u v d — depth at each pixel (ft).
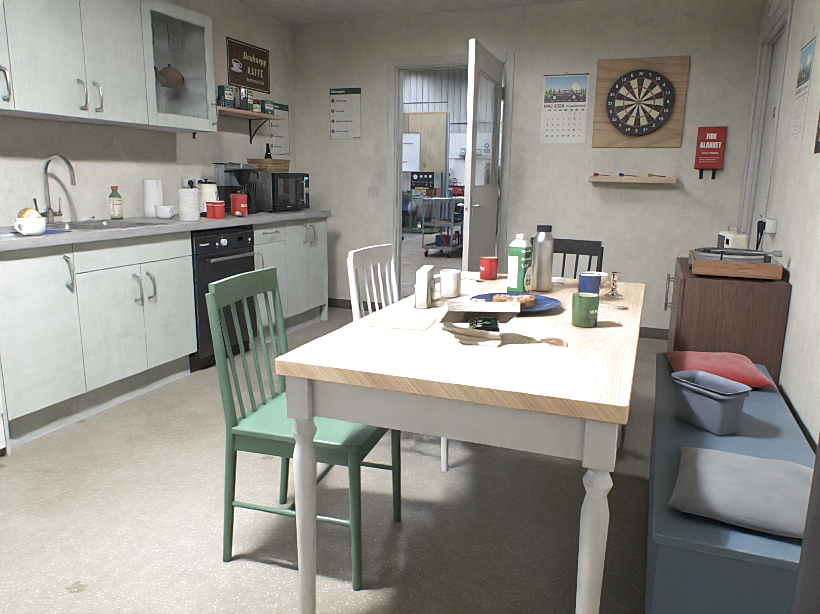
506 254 16.696
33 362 8.952
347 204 18.082
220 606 5.769
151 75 11.594
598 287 7.467
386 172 17.474
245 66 15.844
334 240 18.447
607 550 6.735
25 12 9.242
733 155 14.385
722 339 8.782
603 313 6.873
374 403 4.902
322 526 7.108
